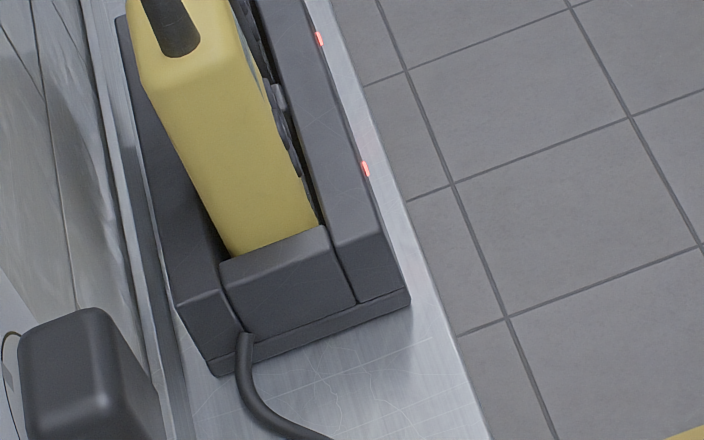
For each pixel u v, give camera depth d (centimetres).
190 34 54.3
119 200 65.5
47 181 54.7
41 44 62.7
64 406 37.1
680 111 176.5
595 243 167.7
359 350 60.9
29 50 60.0
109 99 69.9
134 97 67.1
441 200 177.7
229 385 61.6
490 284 167.9
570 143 177.9
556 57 187.5
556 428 154.1
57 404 37.1
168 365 60.1
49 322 39.0
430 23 197.5
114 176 66.5
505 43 191.4
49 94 60.6
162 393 58.2
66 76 65.4
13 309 40.6
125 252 63.7
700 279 160.9
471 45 192.8
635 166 173.1
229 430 60.1
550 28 191.0
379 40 198.0
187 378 62.4
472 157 180.7
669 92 178.9
